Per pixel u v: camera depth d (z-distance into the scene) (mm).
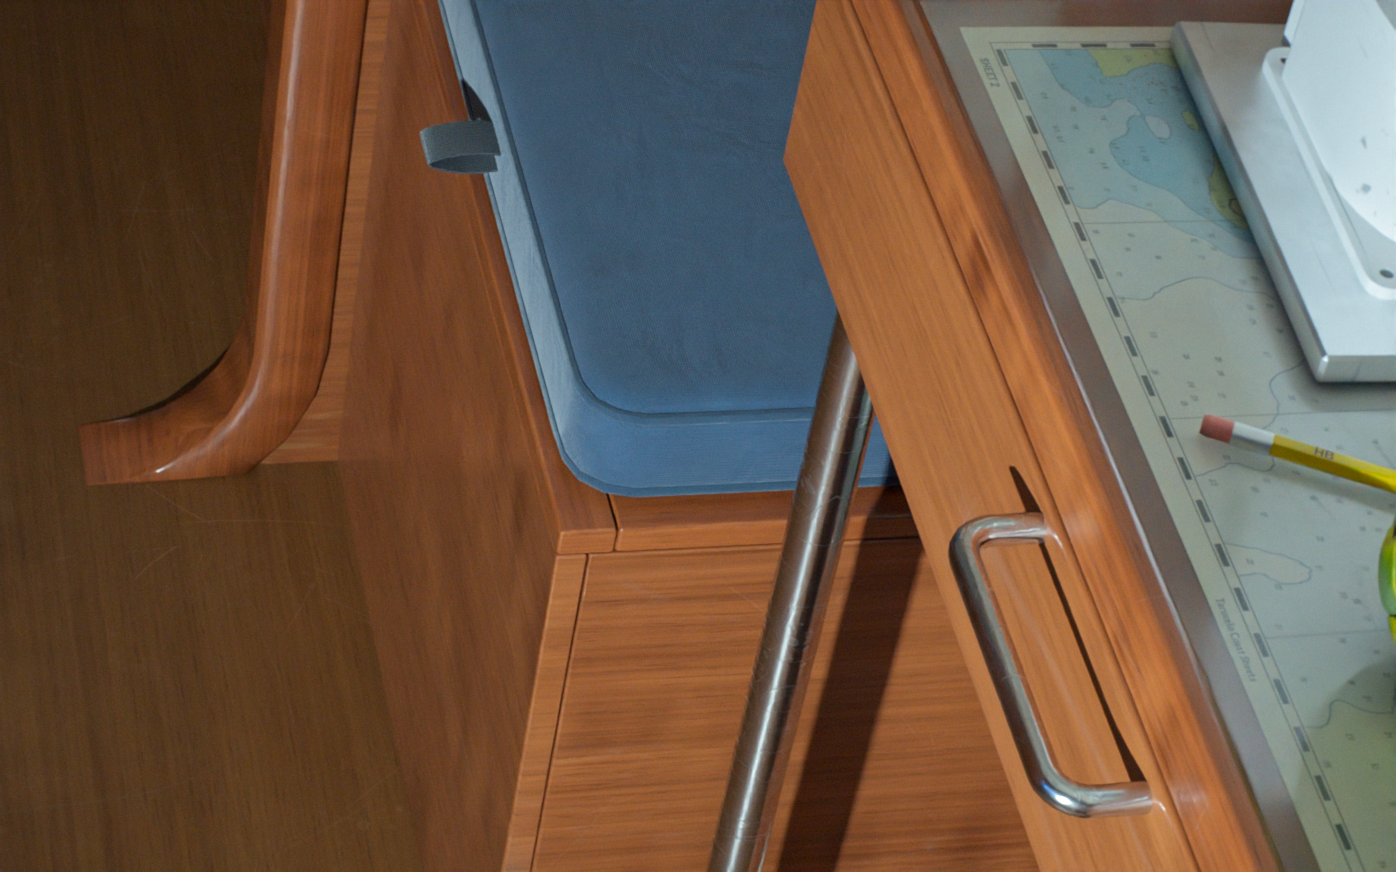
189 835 2002
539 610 1679
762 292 1676
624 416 1613
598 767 1751
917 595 1714
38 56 2495
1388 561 1018
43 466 2199
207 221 2391
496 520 1767
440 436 1900
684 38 1805
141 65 2504
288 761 2054
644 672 1710
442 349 1885
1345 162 1188
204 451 2195
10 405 2234
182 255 2362
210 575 2153
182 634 2114
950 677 1762
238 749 2055
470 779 1861
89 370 2268
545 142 1739
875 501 1676
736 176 1730
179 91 2489
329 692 2099
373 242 2078
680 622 1690
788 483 1662
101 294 2322
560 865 1799
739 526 1653
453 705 1897
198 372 2282
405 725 2042
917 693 1765
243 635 2121
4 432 2215
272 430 2196
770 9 1833
